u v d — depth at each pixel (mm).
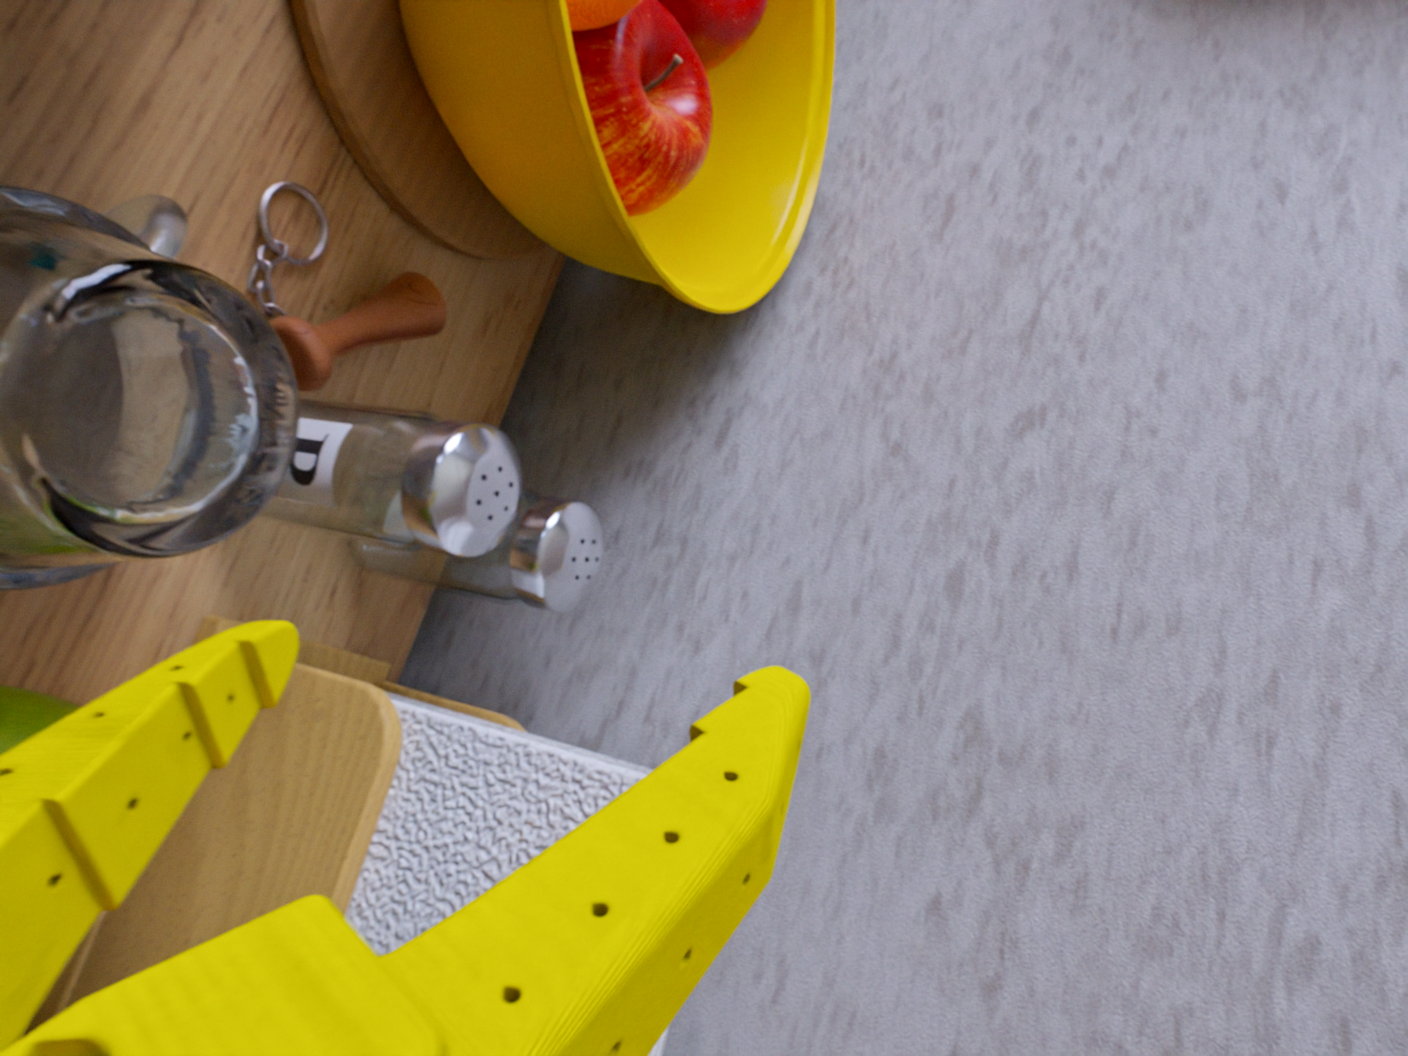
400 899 217
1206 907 243
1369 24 333
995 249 350
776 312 374
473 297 353
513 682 346
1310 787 246
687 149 295
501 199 286
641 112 278
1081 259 335
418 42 258
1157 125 347
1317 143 321
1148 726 266
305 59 270
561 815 207
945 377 335
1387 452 273
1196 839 250
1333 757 247
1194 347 307
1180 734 262
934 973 259
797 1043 264
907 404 336
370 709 232
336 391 298
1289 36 343
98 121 220
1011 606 293
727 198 380
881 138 393
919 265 359
